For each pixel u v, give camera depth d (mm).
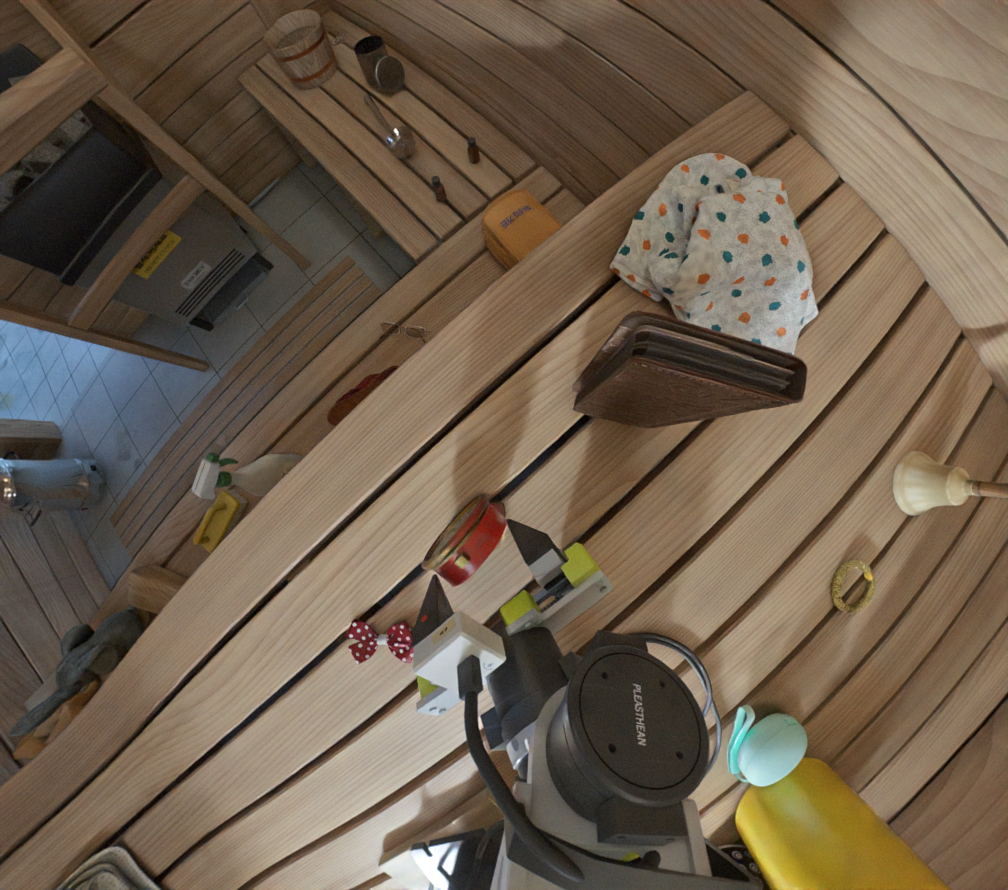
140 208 729
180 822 319
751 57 322
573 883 79
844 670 322
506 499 336
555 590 230
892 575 326
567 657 184
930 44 209
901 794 312
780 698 322
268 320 1266
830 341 338
